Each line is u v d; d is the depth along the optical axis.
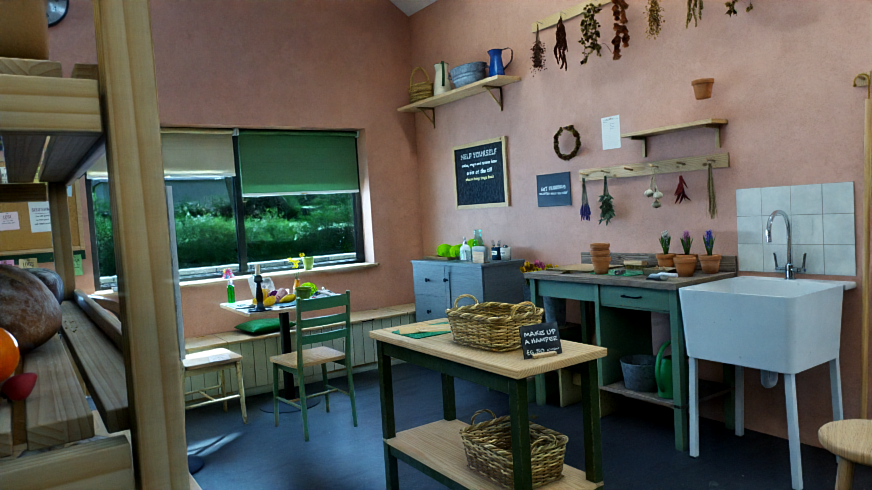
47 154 0.944
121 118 0.475
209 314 4.976
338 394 4.647
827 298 2.800
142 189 0.483
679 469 3.009
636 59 3.884
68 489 0.462
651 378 3.449
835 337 2.869
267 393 4.794
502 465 2.175
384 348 2.737
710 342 2.971
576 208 4.397
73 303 1.303
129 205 0.478
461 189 5.479
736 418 3.353
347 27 5.632
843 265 2.995
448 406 2.945
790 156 3.165
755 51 3.270
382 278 5.851
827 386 3.106
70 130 0.461
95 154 0.843
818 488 2.732
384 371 2.750
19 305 0.728
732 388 3.463
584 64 4.233
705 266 3.431
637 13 3.852
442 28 5.548
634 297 3.356
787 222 3.130
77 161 0.997
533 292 4.057
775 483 2.804
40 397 0.560
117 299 4.608
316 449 3.565
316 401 4.470
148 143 0.485
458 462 2.459
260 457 3.497
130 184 0.478
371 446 3.559
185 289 4.873
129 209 0.478
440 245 5.548
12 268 0.771
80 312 1.147
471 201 5.373
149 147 0.486
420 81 5.907
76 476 0.465
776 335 2.703
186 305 4.878
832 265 3.035
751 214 3.349
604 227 4.202
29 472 0.448
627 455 3.212
